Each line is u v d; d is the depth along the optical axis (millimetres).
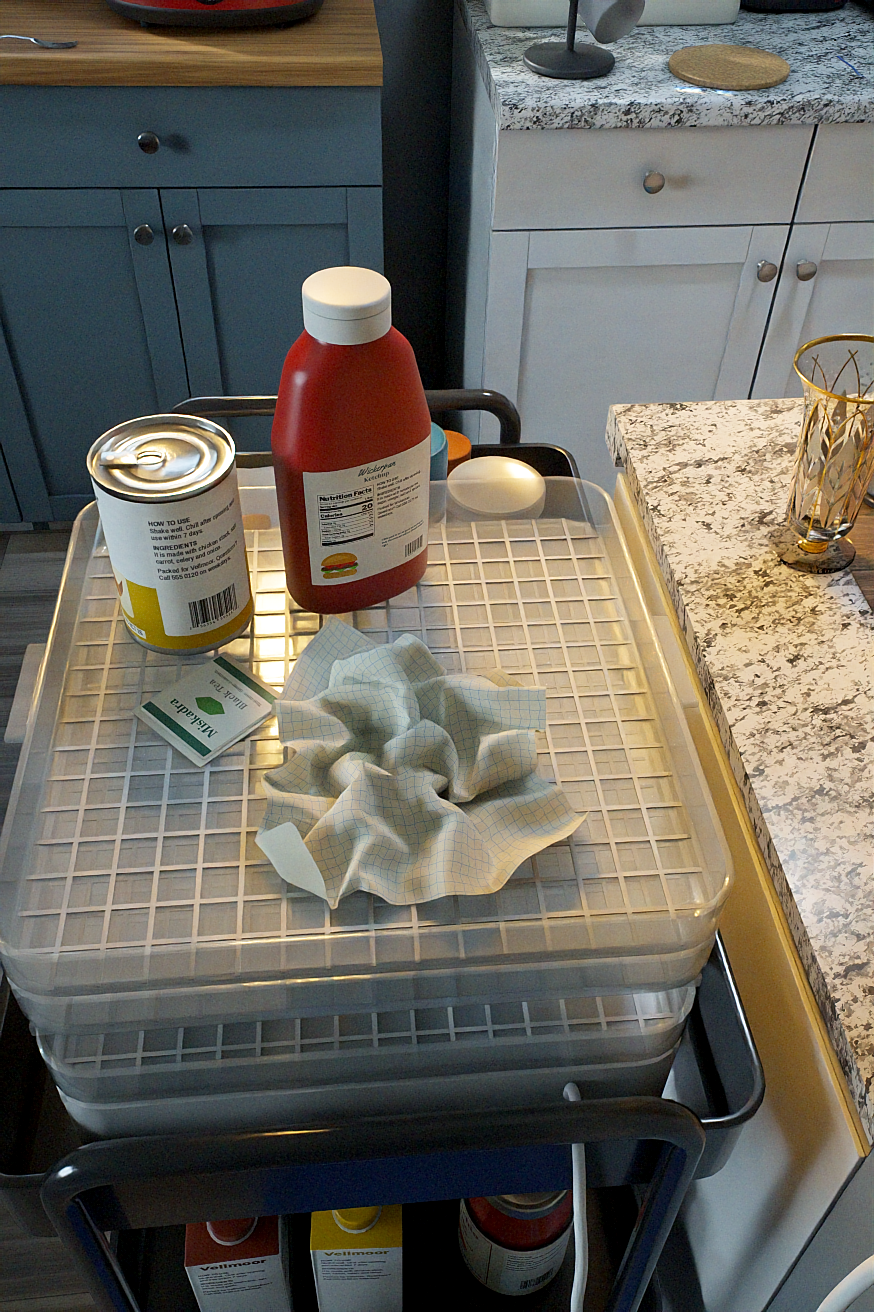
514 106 1545
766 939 679
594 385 1899
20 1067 639
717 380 1914
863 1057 566
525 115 1554
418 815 546
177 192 1784
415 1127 526
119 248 1845
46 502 2160
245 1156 517
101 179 1761
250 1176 576
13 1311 1301
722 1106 656
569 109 1554
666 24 1787
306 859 527
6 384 1985
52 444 2083
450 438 975
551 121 1562
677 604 825
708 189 1680
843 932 617
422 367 2526
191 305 1913
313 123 1731
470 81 1853
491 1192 619
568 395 1908
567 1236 858
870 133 1647
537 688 567
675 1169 567
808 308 1838
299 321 1958
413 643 591
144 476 587
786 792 686
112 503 580
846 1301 361
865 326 1870
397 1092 584
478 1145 526
